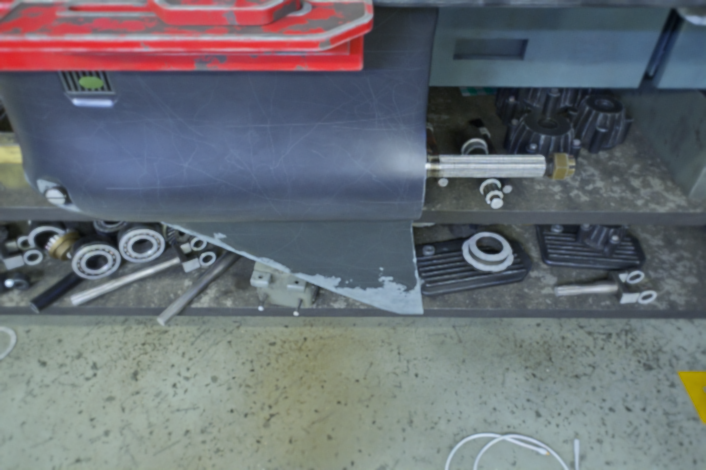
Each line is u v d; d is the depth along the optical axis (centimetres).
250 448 110.9
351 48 39.4
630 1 36.3
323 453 110.3
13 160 99.2
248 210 54.0
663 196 108.0
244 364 125.3
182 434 112.9
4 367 124.0
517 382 122.7
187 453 110.0
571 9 78.1
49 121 49.8
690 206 105.9
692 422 116.1
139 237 129.3
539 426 115.1
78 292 127.4
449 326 133.8
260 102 48.1
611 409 118.1
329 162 51.1
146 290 128.1
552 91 110.1
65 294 126.9
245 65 40.3
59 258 131.3
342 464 108.7
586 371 125.0
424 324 134.1
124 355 126.7
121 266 133.6
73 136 50.2
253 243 64.4
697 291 129.7
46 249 130.2
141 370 123.9
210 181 51.8
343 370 124.4
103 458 109.1
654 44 81.8
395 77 47.5
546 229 142.6
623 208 105.2
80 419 115.1
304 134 49.9
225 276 131.5
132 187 52.1
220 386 121.1
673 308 125.9
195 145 50.3
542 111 113.6
